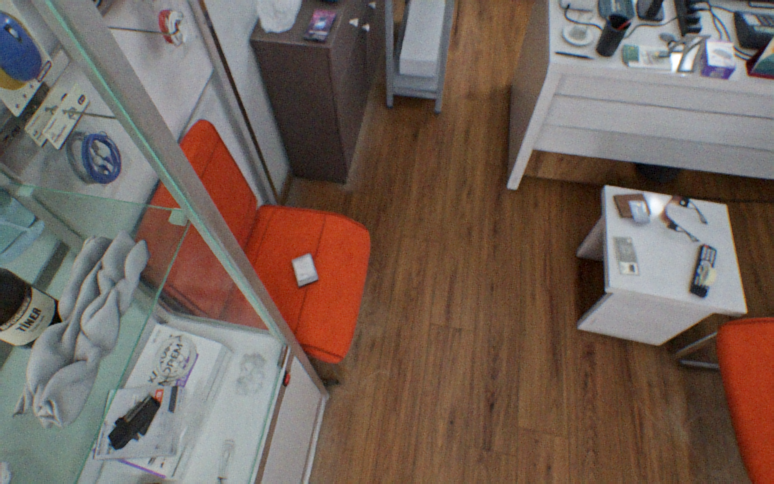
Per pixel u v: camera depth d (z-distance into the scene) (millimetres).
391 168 2288
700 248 1499
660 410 1684
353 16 1844
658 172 2130
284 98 1823
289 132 1995
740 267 1956
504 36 2755
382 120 2451
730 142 1739
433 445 1652
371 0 2166
